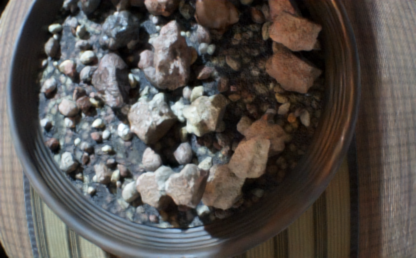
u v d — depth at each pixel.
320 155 0.377
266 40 0.409
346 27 0.368
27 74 0.388
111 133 0.390
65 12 0.410
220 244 0.351
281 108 0.393
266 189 0.387
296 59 0.371
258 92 0.401
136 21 0.389
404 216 0.424
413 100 0.445
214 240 0.362
